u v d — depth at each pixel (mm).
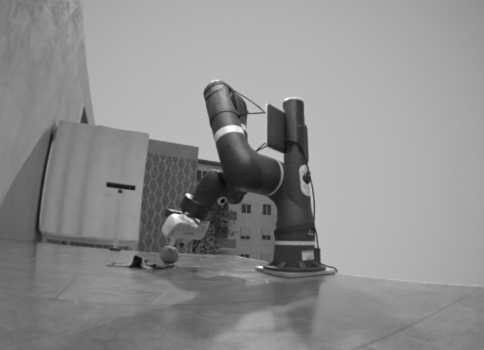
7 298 260
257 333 278
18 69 1033
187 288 522
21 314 225
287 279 692
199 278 662
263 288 560
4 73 897
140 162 2136
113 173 2034
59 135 1864
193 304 397
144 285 510
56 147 1841
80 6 1737
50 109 1728
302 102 937
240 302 427
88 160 1952
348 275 741
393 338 233
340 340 247
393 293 453
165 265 806
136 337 237
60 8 1333
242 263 1118
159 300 402
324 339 253
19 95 1126
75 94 2440
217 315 345
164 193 5032
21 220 1399
